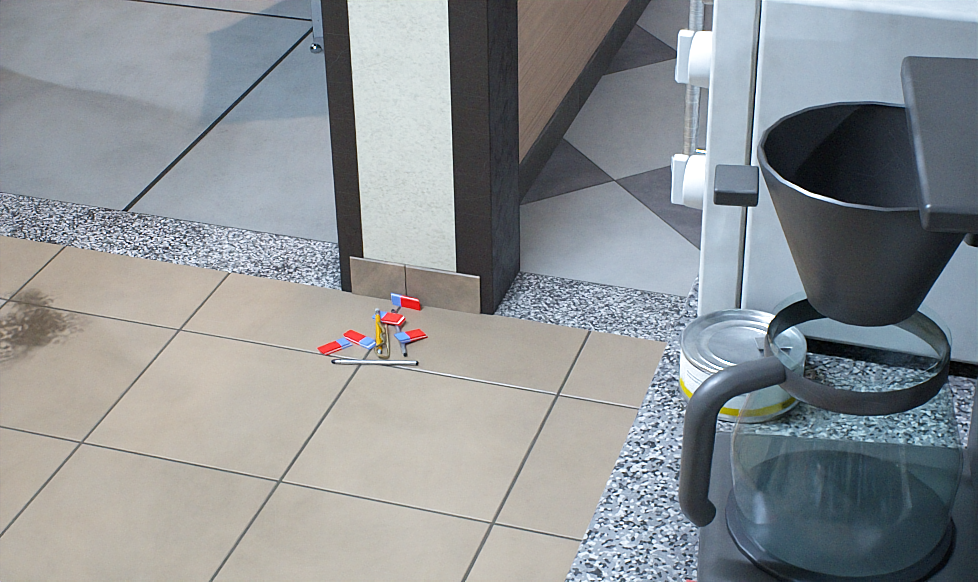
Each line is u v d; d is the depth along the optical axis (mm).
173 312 3002
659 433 1166
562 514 2509
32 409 2763
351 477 2594
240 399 2774
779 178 875
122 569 2427
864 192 957
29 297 3055
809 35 1120
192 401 2772
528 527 2486
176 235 3232
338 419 2722
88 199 3360
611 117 3617
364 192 2931
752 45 1137
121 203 3343
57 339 2937
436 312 2983
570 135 3550
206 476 2604
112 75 3852
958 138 870
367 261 2994
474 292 2953
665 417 1181
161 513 2531
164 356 2885
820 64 1127
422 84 2787
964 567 987
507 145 2899
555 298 3013
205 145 3547
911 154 945
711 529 1023
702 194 1245
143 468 2625
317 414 2734
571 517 2503
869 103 947
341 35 2786
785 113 1153
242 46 3973
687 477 954
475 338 2911
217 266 3132
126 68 3883
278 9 4158
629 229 3214
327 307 3005
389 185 2907
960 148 860
